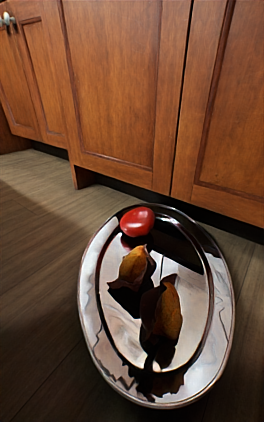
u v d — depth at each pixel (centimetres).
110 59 42.5
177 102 37.2
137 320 32.5
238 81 30.9
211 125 36.0
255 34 27.8
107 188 74.6
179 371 26.1
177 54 33.8
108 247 47.1
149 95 40.7
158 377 25.2
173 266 42.5
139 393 23.4
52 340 30.0
